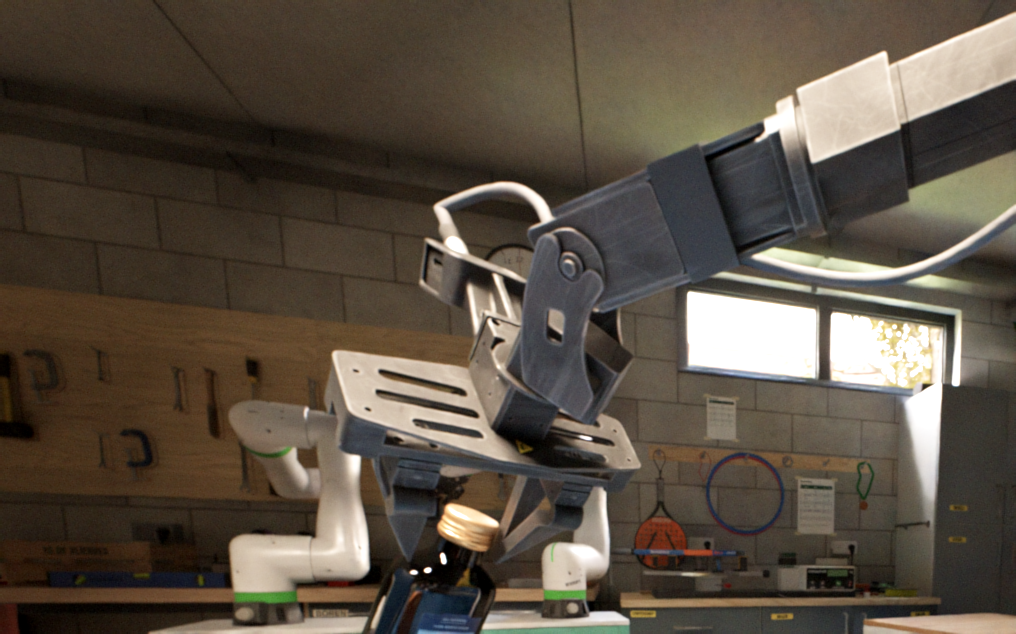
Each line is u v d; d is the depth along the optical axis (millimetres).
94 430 2362
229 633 1600
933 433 3068
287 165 2387
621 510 3048
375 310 2652
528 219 2736
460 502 2815
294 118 2413
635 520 3073
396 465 300
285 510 2638
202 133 2420
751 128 231
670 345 3028
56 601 1920
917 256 3359
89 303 2363
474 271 323
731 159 237
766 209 247
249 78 2215
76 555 2019
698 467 3136
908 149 234
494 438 315
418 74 2182
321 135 2508
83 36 2049
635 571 3101
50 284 2339
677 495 3120
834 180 238
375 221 2617
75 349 2366
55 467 2387
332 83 2231
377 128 2461
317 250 2569
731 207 247
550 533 395
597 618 2069
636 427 3024
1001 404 3105
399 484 308
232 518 2586
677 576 3167
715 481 3170
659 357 3019
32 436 2340
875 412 3389
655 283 260
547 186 2792
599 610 3071
